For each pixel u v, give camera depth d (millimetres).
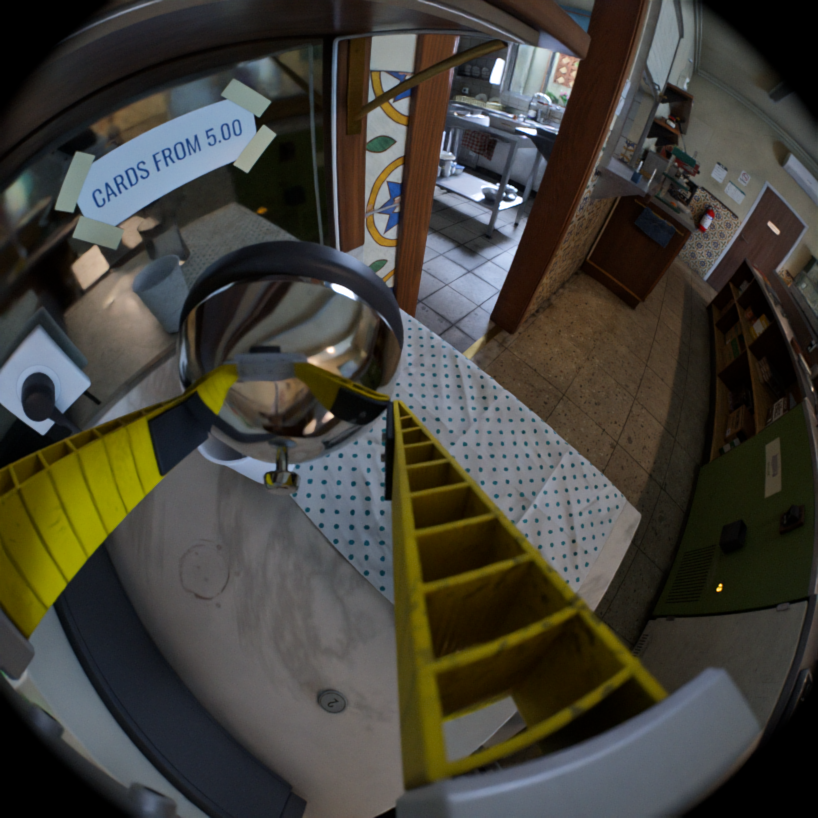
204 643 189
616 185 927
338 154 242
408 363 366
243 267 71
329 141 234
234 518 258
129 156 110
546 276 1415
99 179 102
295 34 103
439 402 343
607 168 840
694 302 2387
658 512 1180
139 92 75
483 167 3020
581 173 823
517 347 1616
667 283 2440
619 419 1444
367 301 89
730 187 1708
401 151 315
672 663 538
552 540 272
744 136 1001
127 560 211
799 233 1084
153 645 166
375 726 170
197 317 69
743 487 817
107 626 130
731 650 340
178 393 296
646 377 1635
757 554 518
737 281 1869
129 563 210
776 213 1286
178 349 75
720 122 1165
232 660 186
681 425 1472
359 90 189
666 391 1599
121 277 173
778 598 295
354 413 88
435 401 343
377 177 326
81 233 117
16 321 97
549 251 1167
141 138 107
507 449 321
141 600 194
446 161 2126
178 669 166
